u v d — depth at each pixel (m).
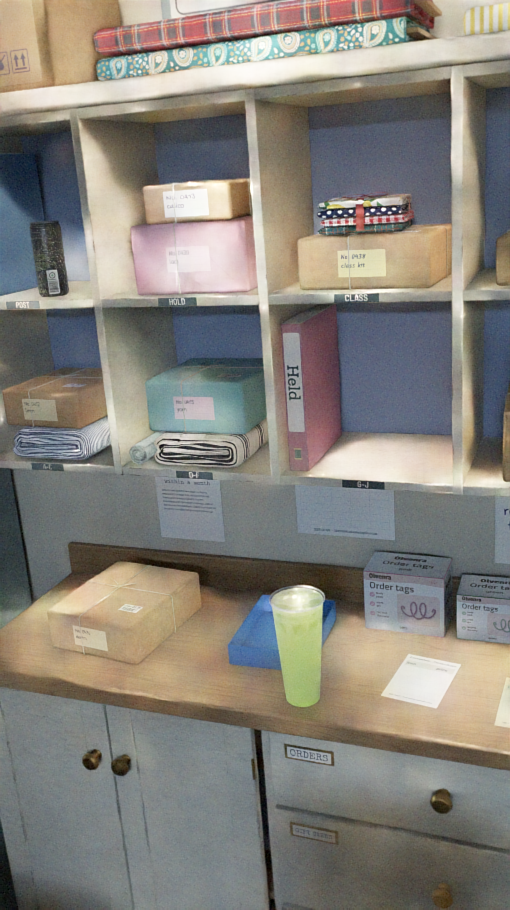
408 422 1.632
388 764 1.392
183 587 1.727
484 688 1.456
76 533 2.000
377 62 1.198
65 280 1.557
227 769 1.518
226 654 1.619
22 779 1.710
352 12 1.227
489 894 1.402
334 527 1.761
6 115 1.428
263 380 1.560
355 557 1.768
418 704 1.426
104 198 1.478
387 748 1.369
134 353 1.598
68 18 1.424
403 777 1.390
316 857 1.504
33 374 1.803
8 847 1.783
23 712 1.645
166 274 1.449
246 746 1.482
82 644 1.646
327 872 1.506
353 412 1.664
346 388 1.654
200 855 1.605
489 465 1.439
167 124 1.616
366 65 1.205
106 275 1.495
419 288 1.317
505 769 1.307
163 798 1.593
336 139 1.519
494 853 1.374
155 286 1.461
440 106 1.444
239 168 1.595
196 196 1.402
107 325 1.505
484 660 1.537
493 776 1.331
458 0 1.394
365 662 1.559
